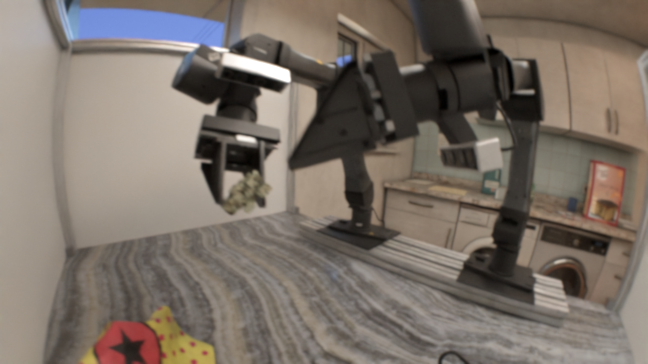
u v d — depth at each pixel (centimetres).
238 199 22.5
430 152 210.2
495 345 26.9
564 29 83.3
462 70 16.3
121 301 34.7
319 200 137.2
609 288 58.2
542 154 132.8
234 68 24.4
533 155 32.4
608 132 66.7
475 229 139.4
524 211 34.1
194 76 24.7
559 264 90.7
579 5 48.3
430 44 16.6
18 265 16.5
